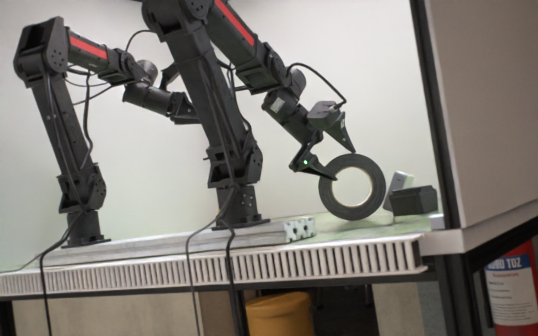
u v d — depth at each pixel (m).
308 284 0.914
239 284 0.986
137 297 3.347
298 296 3.223
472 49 0.899
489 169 0.881
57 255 1.245
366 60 1.770
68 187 1.266
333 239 0.885
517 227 1.013
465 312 0.785
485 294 1.945
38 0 1.622
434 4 0.794
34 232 1.516
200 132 2.060
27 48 1.254
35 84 1.208
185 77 0.993
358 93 1.790
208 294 3.161
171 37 0.963
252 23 1.985
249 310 3.135
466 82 0.854
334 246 0.839
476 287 2.071
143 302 3.323
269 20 1.948
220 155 1.043
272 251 0.896
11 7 1.555
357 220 1.232
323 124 1.140
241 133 1.033
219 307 3.213
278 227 0.941
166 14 0.946
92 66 1.366
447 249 0.783
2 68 1.511
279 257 0.895
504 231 0.917
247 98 2.012
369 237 0.844
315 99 1.871
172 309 3.205
